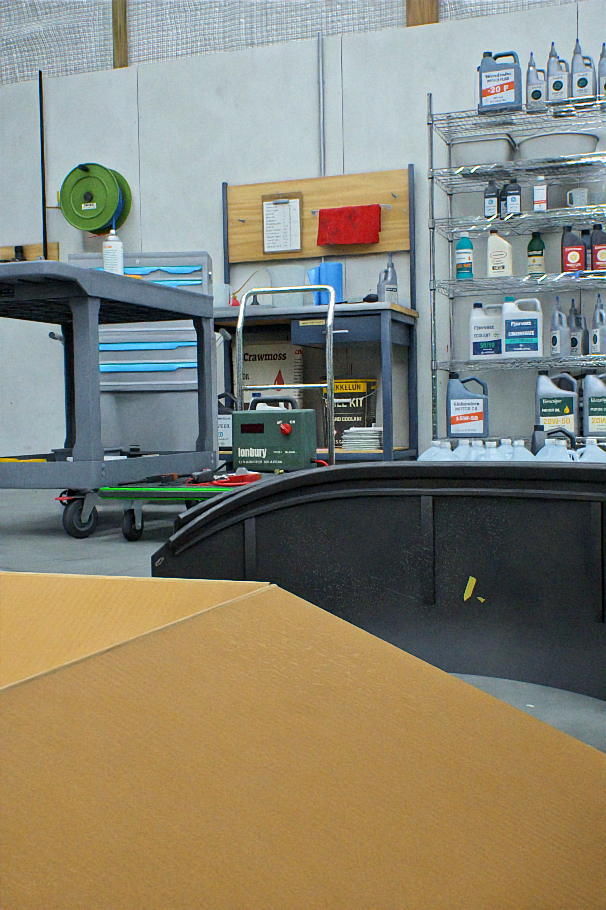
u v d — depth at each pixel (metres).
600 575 1.415
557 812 0.640
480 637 1.547
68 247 6.321
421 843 0.544
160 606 0.868
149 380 4.621
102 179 6.005
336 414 5.416
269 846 0.490
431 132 5.087
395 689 0.734
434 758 0.649
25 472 3.413
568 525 1.460
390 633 1.593
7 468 3.435
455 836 0.565
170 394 4.621
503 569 1.532
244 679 0.658
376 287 5.700
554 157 4.895
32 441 6.452
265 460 3.863
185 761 0.536
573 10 5.311
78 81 6.259
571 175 5.278
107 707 0.560
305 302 5.837
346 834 0.526
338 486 1.601
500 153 5.058
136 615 0.866
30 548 3.147
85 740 0.520
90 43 6.357
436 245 5.584
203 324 4.110
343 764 0.597
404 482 1.588
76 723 0.532
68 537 3.422
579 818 0.643
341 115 5.731
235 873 0.460
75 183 6.061
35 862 0.419
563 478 1.456
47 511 4.413
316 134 5.782
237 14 6.033
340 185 5.699
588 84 4.879
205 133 6.000
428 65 5.564
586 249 5.005
